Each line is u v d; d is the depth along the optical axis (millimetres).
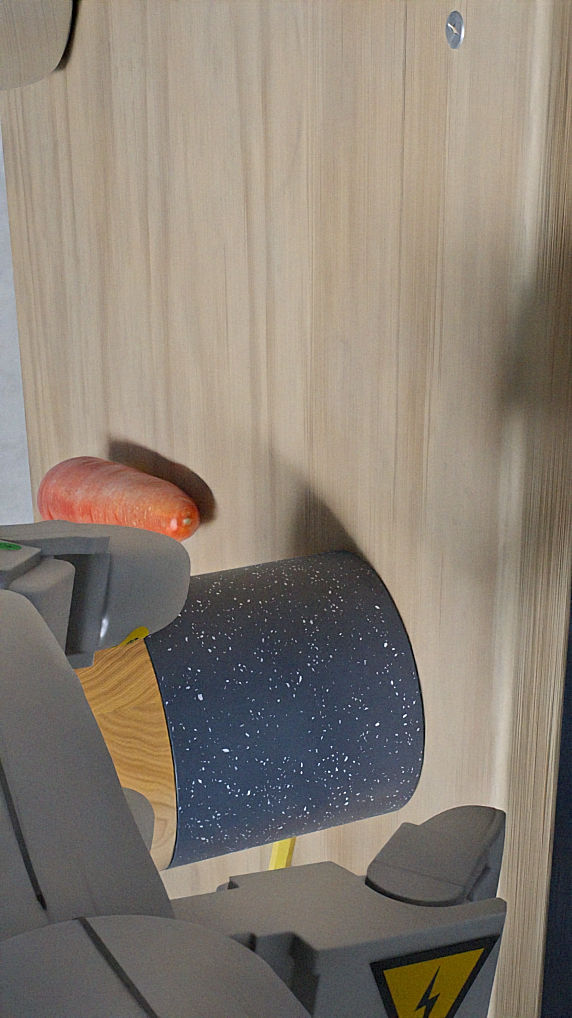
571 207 299
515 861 360
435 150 330
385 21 343
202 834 368
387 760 381
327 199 391
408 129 341
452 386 340
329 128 383
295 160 408
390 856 207
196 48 472
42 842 155
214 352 502
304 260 413
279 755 367
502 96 299
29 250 770
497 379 319
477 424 331
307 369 424
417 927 185
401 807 403
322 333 409
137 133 549
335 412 409
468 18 307
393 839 213
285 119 410
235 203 460
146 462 611
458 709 363
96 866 155
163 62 507
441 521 356
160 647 365
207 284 498
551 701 346
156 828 360
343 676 375
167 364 559
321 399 417
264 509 478
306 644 375
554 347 310
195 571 566
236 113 446
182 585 286
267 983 137
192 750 358
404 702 380
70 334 709
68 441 751
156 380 577
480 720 353
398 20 337
